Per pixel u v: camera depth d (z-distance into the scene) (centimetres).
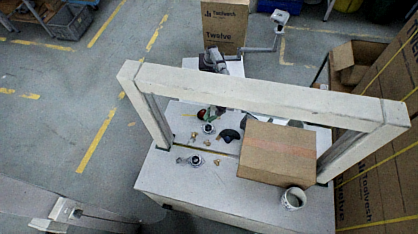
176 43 297.9
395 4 272.2
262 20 314.0
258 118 142.0
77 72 278.9
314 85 221.8
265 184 120.0
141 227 181.0
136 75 80.6
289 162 105.4
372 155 112.3
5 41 319.9
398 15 304.0
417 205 79.7
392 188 93.8
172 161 129.8
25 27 335.3
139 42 303.0
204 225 179.3
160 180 124.2
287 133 113.5
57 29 297.7
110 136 227.6
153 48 295.1
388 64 112.9
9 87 271.5
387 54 115.4
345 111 67.5
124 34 313.9
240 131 137.8
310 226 108.3
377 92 118.0
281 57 273.7
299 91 72.4
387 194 96.1
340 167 96.2
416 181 82.1
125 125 233.6
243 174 116.5
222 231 176.3
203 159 128.0
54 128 236.4
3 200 68.1
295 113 71.7
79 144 224.6
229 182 121.6
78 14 304.8
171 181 123.6
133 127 231.8
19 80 276.9
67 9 322.4
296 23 306.6
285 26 304.3
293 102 70.2
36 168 213.3
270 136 113.1
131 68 82.0
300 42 286.1
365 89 130.9
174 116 146.3
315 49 278.0
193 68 194.4
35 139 230.4
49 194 84.8
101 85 265.2
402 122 64.5
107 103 250.4
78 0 337.0
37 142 228.4
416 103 89.3
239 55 166.1
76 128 234.9
